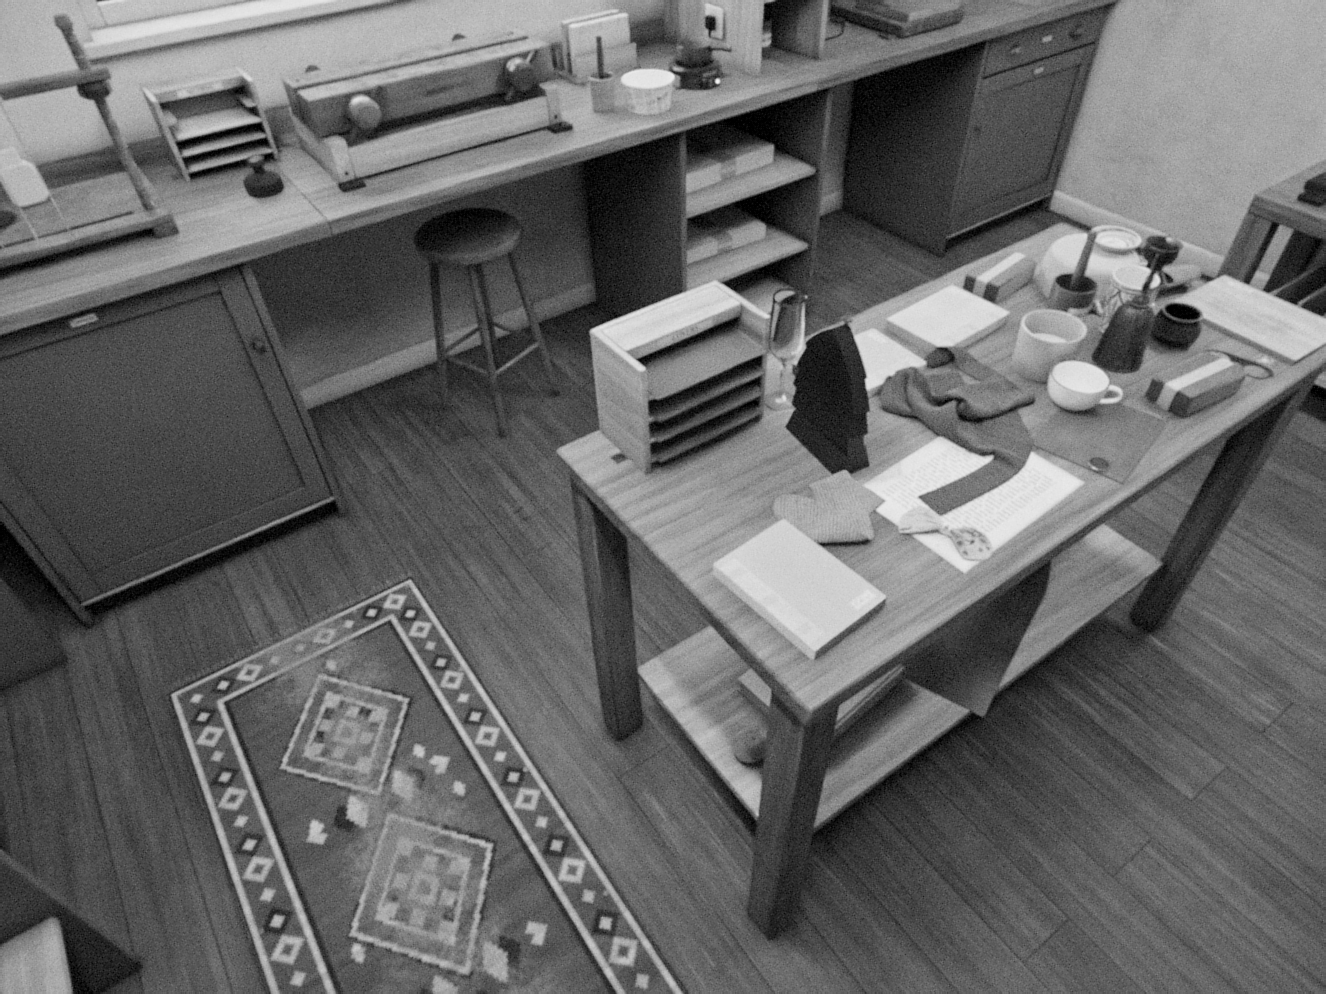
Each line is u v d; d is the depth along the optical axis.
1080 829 1.839
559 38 2.768
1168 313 1.658
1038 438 1.452
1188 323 1.589
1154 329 1.631
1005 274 1.760
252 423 2.249
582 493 1.480
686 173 2.782
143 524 2.232
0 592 2.025
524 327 3.312
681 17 2.824
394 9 2.442
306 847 1.850
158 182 2.212
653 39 2.922
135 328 1.953
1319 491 2.558
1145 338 1.542
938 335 1.643
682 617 2.279
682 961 1.671
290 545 2.508
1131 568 2.072
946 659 1.895
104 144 2.227
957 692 1.834
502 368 2.731
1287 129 3.042
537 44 2.314
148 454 2.135
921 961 1.660
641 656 2.192
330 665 2.191
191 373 2.084
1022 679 2.113
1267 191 2.625
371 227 2.760
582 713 2.076
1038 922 1.706
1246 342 1.637
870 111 3.595
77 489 2.082
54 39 2.054
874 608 1.179
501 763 1.981
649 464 1.402
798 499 1.356
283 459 2.362
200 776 1.977
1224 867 1.773
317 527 2.559
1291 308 1.701
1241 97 3.117
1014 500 1.349
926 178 3.503
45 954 1.428
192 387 2.104
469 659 2.199
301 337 2.832
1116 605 2.270
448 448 2.806
